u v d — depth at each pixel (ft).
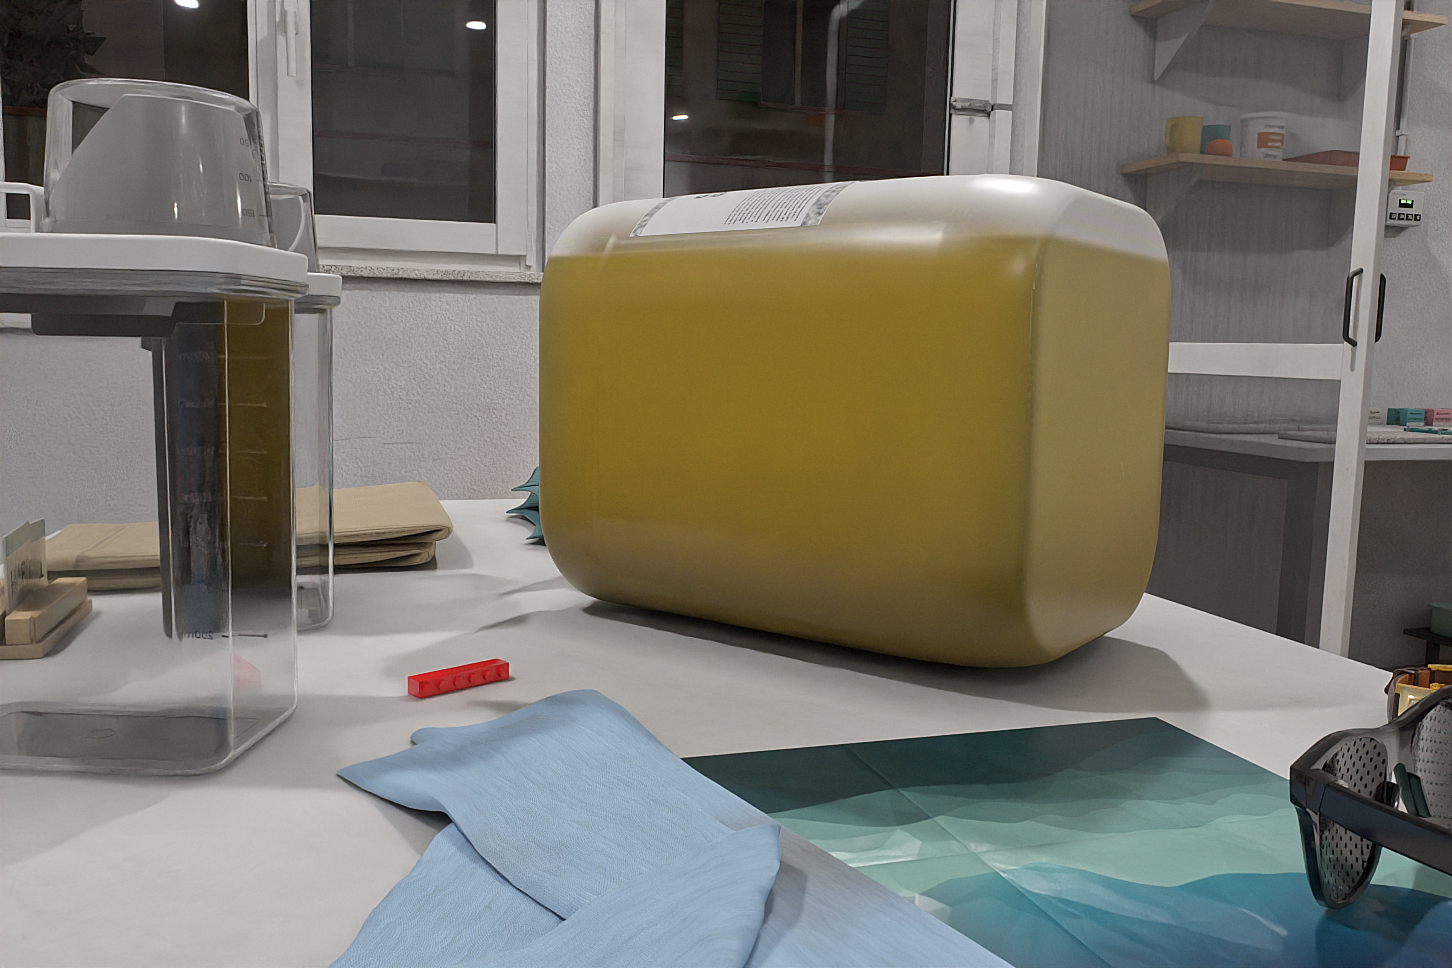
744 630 2.155
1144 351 2.009
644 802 1.246
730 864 1.057
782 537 1.867
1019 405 1.646
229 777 1.388
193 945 1.006
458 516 3.453
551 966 0.959
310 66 7.801
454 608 2.279
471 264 8.305
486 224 8.242
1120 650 2.071
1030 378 1.642
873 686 1.818
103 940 1.011
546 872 1.103
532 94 8.294
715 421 1.931
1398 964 1.017
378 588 2.444
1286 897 1.138
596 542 2.126
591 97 8.305
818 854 1.201
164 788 1.350
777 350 1.845
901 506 1.737
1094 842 1.255
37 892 1.095
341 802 1.321
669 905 0.996
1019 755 1.520
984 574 1.685
